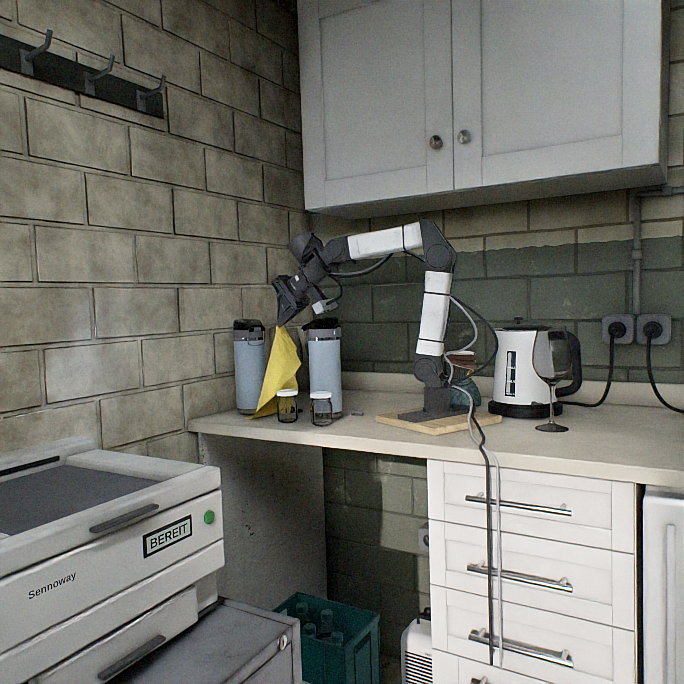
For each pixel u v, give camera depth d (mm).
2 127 1161
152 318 1475
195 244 1597
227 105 1704
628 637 1111
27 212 1203
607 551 1117
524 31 1394
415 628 1792
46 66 1230
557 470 1099
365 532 2044
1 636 653
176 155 1537
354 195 1645
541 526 1176
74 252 1292
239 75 1744
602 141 1322
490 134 1452
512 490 1207
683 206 1496
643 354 1567
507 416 1470
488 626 1257
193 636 897
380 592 2033
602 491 1113
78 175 1299
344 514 2082
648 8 1259
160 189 1495
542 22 1373
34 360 1218
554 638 1189
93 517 749
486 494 1152
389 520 1992
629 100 1289
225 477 1677
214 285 1667
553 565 1178
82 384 1313
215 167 1661
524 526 1193
